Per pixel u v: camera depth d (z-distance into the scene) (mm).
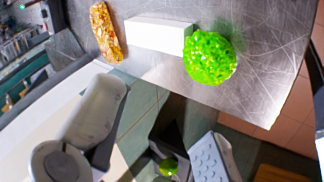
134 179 478
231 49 163
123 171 402
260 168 1094
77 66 427
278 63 161
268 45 158
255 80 192
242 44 178
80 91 311
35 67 1799
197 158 67
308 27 116
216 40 159
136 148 419
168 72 274
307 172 995
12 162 171
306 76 866
